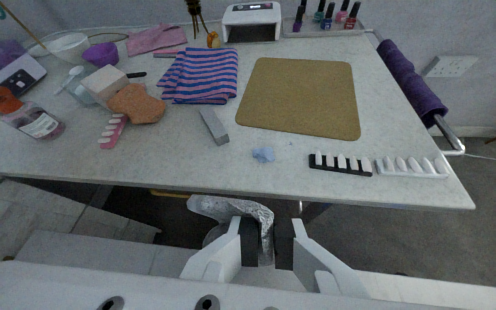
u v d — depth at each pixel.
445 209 0.232
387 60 0.436
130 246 0.292
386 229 0.868
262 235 0.080
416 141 0.280
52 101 0.437
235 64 0.427
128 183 0.296
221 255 0.068
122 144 0.334
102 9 0.747
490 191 0.923
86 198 0.980
